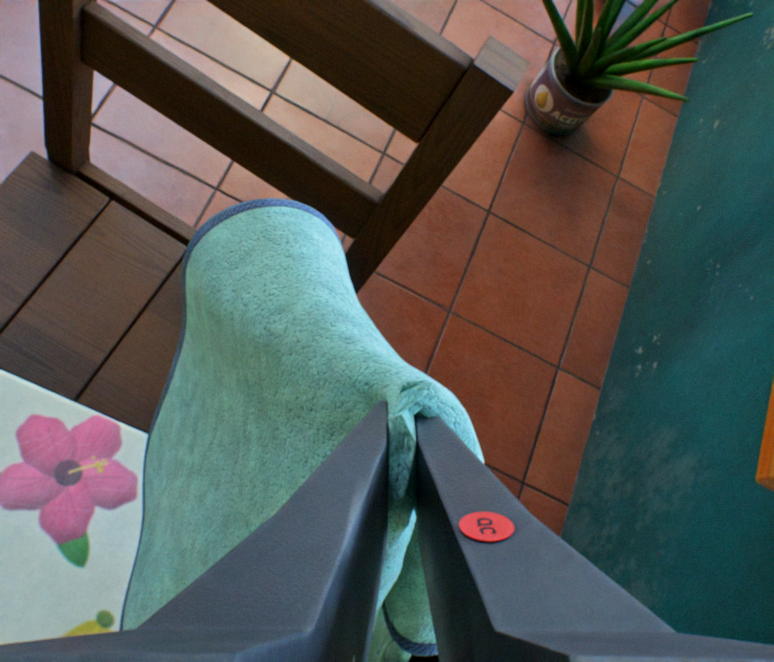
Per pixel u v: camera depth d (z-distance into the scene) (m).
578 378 1.527
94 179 0.875
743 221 1.340
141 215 0.892
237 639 0.060
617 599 0.074
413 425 0.115
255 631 0.068
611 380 1.511
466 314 1.492
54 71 0.729
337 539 0.085
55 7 0.658
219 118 0.694
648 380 1.381
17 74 1.356
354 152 1.525
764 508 0.972
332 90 1.553
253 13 0.580
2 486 0.481
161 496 0.255
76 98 0.759
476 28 1.724
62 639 0.060
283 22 0.575
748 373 1.128
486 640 0.074
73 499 0.491
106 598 0.480
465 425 0.124
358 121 1.550
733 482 1.047
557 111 1.625
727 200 1.427
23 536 0.476
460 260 1.525
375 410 0.120
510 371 1.483
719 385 1.180
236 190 1.419
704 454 1.134
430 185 0.629
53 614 0.468
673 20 1.935
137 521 0.499
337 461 0.103
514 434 1.445
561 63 1.598
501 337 1.501
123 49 0.678
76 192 0.861
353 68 0.580
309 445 0.145
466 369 1.455
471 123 0.560
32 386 0.504
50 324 0.810
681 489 1.145
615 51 1.554
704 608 0.987
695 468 1.138
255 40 1.532
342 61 0.579
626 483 1.289
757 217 1.305
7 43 1.368
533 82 1.673
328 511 0.091
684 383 1.270
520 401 1.470
